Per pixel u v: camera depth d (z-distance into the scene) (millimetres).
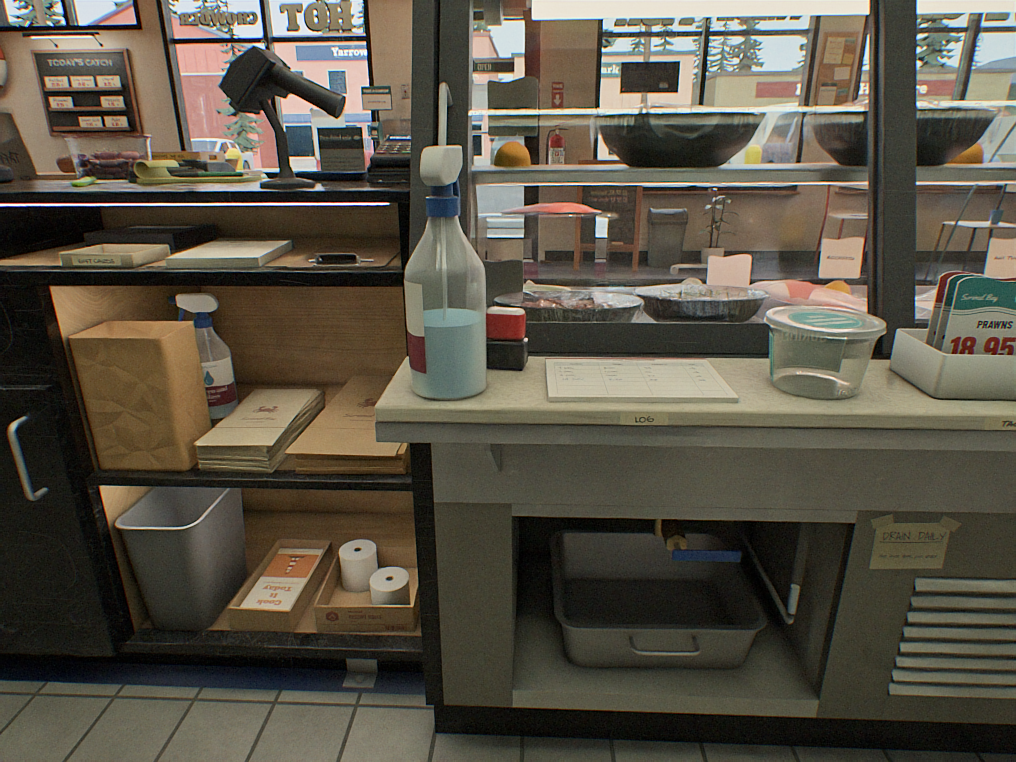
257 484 1095
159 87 5651
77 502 1105
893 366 767
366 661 1265
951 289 687
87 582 1154
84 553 1133
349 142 1319
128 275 974
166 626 1245
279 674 1275
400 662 1267
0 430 1057
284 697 1220
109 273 974
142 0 5425
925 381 700
